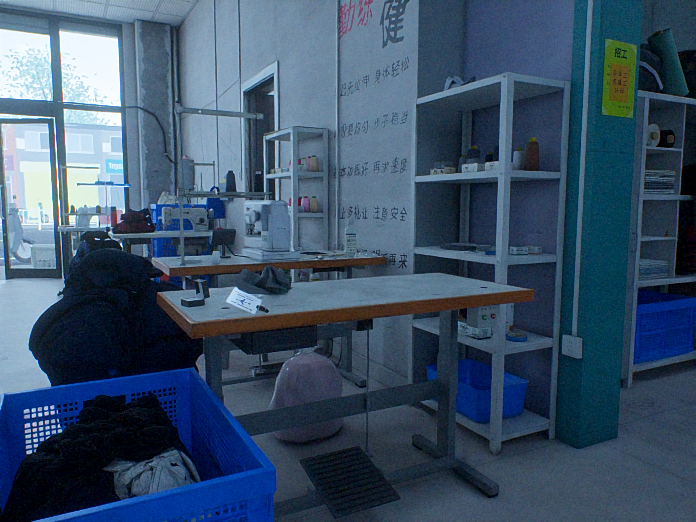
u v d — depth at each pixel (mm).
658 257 3342
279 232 2814
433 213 2909
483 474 2132
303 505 1795
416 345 2940
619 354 2424
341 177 3581
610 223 2309
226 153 5992
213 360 1681
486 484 1972
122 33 7667
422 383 2169
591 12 2192
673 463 2228
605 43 2187
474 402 2431
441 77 2849
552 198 2427
